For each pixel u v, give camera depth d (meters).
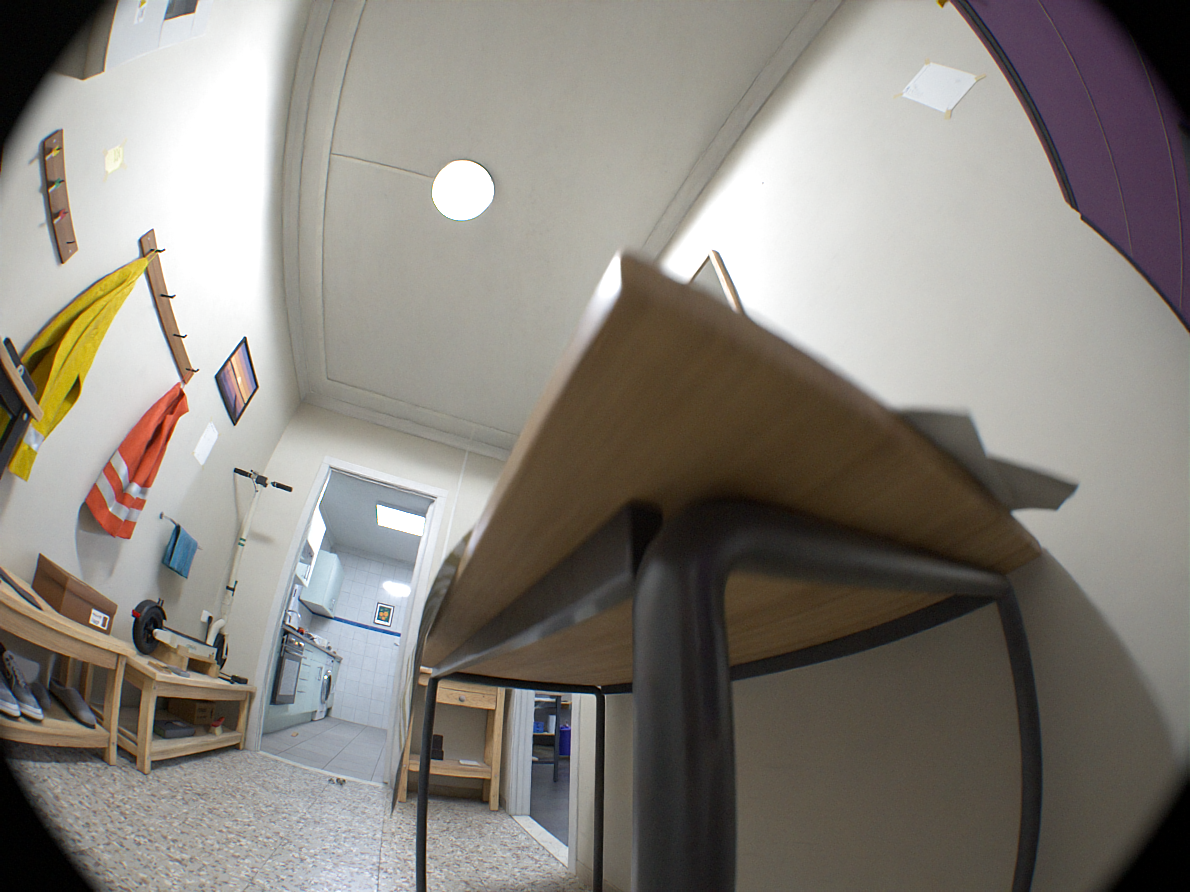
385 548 5.298
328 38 0.839
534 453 0.125
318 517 3.437
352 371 2.523
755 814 0.521
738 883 0.452
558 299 2.127
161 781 0.440
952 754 0.293
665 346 0.090
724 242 1.258
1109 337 0.216
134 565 0.883
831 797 0.418
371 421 2.869
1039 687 0.228
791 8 0.830
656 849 0.065
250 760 1.151
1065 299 0.282
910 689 0.399
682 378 0.098
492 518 0.165
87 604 0.442
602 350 0.091
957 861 0.184
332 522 4.681
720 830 0.065
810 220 0.857
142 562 0.944
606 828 0.875
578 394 0.103
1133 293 0.166
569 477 0.135
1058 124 0.116
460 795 1.774
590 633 0.362
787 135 1.005
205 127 0.625
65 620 0.307
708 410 0.107
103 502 0.640
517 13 0.934
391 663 4.822
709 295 0.096
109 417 0.688
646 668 0.095
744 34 0.976
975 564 0.257
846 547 0.148
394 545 5.168
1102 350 0.229
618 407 0.107
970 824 0.207
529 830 1.344
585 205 1.685
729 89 1.193
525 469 0.132
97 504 0.612
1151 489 0.150
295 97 0.999
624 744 0.971
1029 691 0.213
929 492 0.146
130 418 0.815
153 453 0.891
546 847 1.141
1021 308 0.356
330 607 4.481
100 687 0.497
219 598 1.680
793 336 0.850
